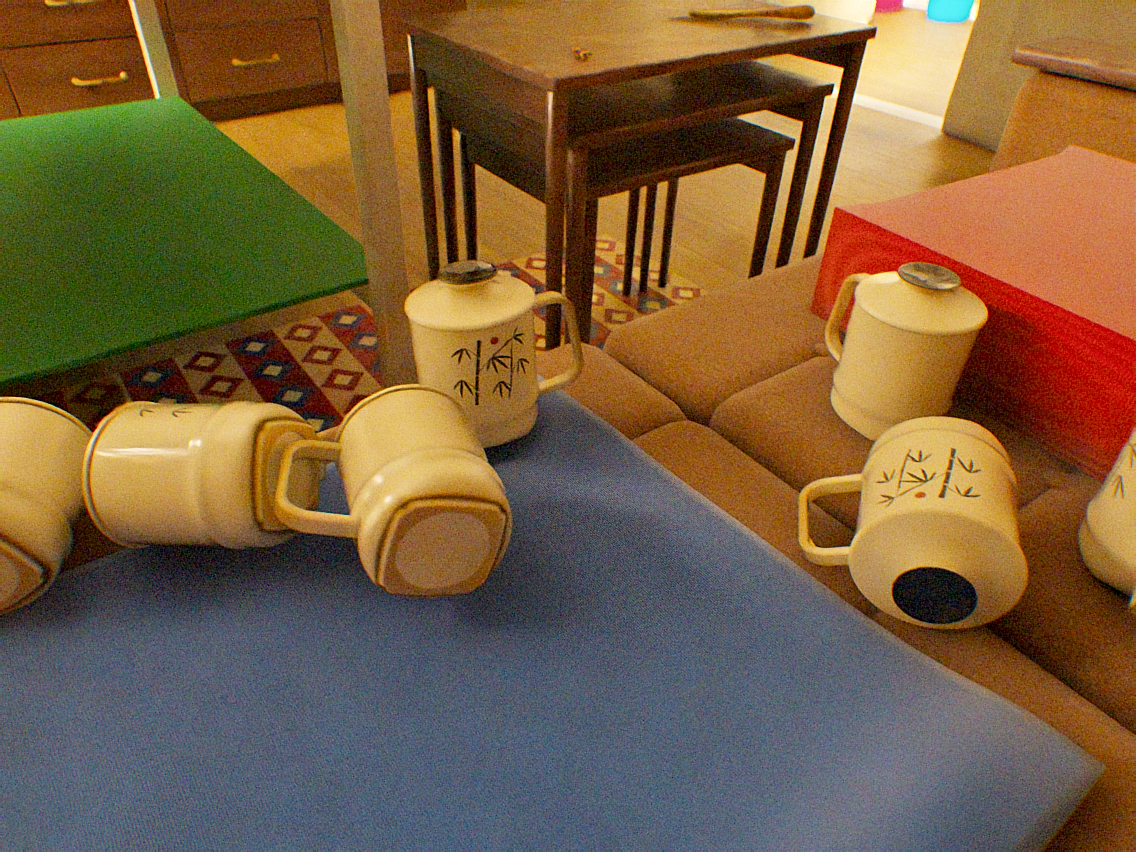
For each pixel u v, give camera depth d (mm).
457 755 401
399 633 460
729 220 1974
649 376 718
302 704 422
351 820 373
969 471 452
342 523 416
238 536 449
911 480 454
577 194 973
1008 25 2290
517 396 562
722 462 593
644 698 429
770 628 467
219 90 2468
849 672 443
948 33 3897
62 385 1348
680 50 960
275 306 1114
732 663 448
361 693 428
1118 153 900
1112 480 485
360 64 973
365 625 464
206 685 430
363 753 400
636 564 507
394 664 443
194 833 367
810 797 377
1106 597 495
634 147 1128
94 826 369
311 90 2675
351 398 1325
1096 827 380
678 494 559
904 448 483
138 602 473
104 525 465
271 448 452
